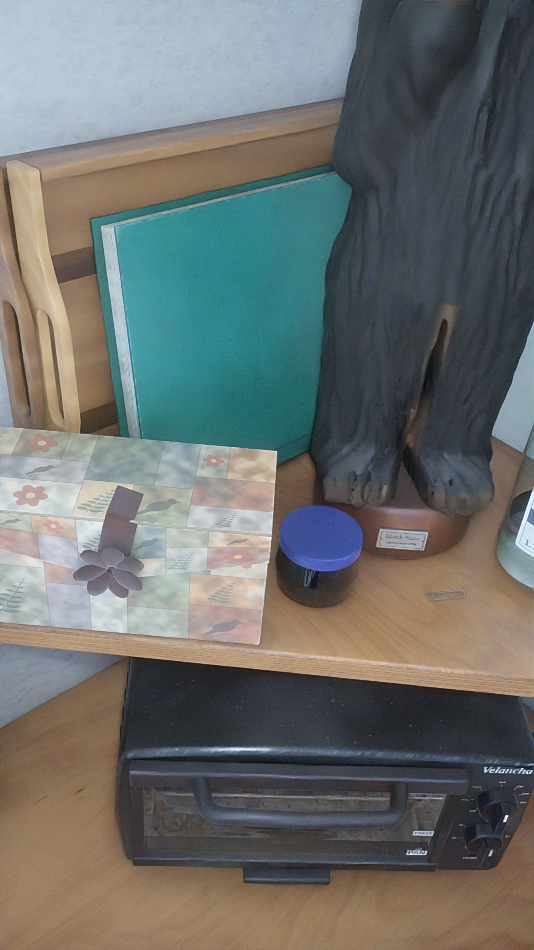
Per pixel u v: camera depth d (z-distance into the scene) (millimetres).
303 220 739
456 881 837
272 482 626
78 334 685
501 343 637
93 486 608
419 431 707
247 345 747
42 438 648
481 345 628
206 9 669
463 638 677
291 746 714
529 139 540
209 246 684
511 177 554
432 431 700
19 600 640
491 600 712
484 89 524
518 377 857
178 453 646
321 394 714
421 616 692
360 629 676
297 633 668
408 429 715
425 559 745
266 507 604
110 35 628
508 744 739
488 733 744
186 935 780
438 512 714
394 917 806
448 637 676
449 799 737
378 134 546
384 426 696
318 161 773
